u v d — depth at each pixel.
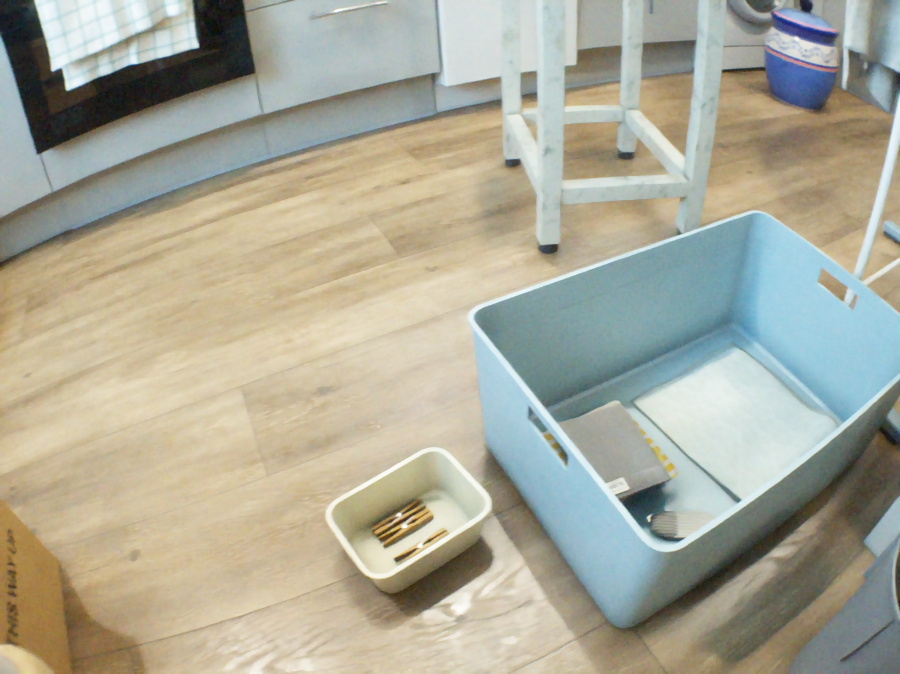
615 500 0.490
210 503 0.761
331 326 1.025
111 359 0.995
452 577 0.672
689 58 1.999
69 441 0.847
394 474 0.708
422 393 0.898
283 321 1.043
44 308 1.139
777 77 1.767
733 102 1.786
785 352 0.864
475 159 1.476
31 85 1.042
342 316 1.043
